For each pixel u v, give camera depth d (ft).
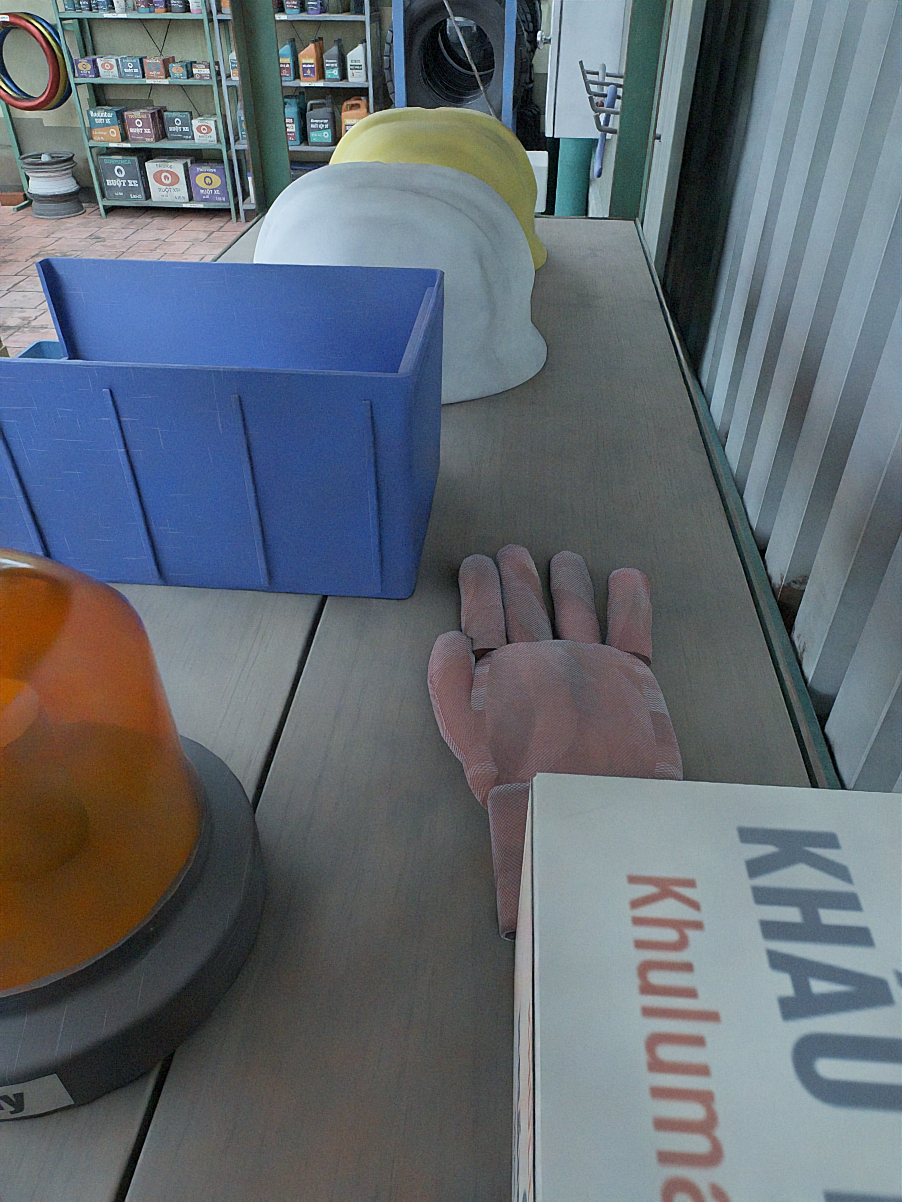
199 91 19.607
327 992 0.898
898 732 1.954
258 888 0.929
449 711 1.157
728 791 0.737
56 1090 0.764
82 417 1.258
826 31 2.638
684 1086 0.547
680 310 4.830
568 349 2.331
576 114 6.248
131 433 1.268
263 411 1.224
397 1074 0.833
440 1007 0.886
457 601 1.434
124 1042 0.776
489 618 1.311
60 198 19.991
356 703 1.241
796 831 0.704
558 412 2.016
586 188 9.416
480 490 1.727
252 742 1.178
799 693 2.415
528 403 2.055
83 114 20.128
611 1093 0.543
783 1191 0.501
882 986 0.599
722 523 1.631
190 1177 0.763
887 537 2.101
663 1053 0.563
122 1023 0.771
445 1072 0.835
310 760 1.154
